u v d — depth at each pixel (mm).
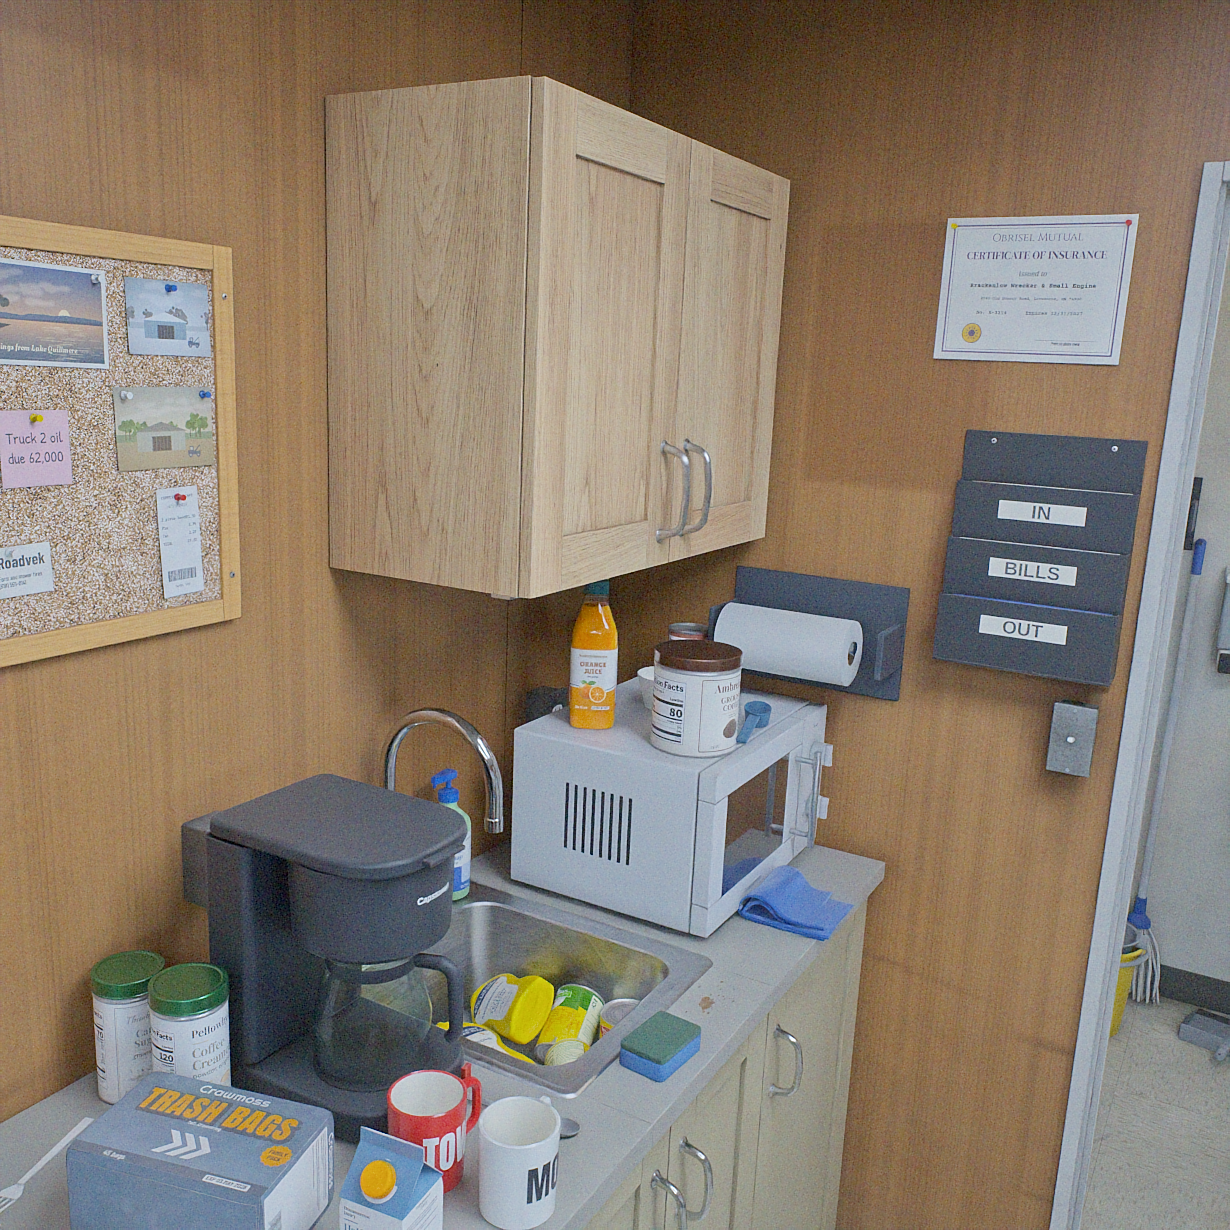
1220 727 3219
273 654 1517
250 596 1468
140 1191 1063
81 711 1279
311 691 1589
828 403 1984
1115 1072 3027
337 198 1469
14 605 1179
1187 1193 2582
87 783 1300
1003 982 1998
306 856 1202
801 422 2014
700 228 1668
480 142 1349
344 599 1619
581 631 1805
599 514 1554
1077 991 1937
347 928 1209
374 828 1266
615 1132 1293
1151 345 1721
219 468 1375
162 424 1299
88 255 1189
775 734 1862
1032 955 1965
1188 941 3355
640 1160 1293
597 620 1806
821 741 2047
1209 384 3094
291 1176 1074
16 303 1132
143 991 1280
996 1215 2077
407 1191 1019
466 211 1375
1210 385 3093
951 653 1877
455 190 1377
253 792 1522
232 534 1405
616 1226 1343
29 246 1132
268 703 1522
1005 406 1840
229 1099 1156
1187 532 3170
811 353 1984
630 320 1550
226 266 1339
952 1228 2125
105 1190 1075
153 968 1304
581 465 1496
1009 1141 2041
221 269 1334
